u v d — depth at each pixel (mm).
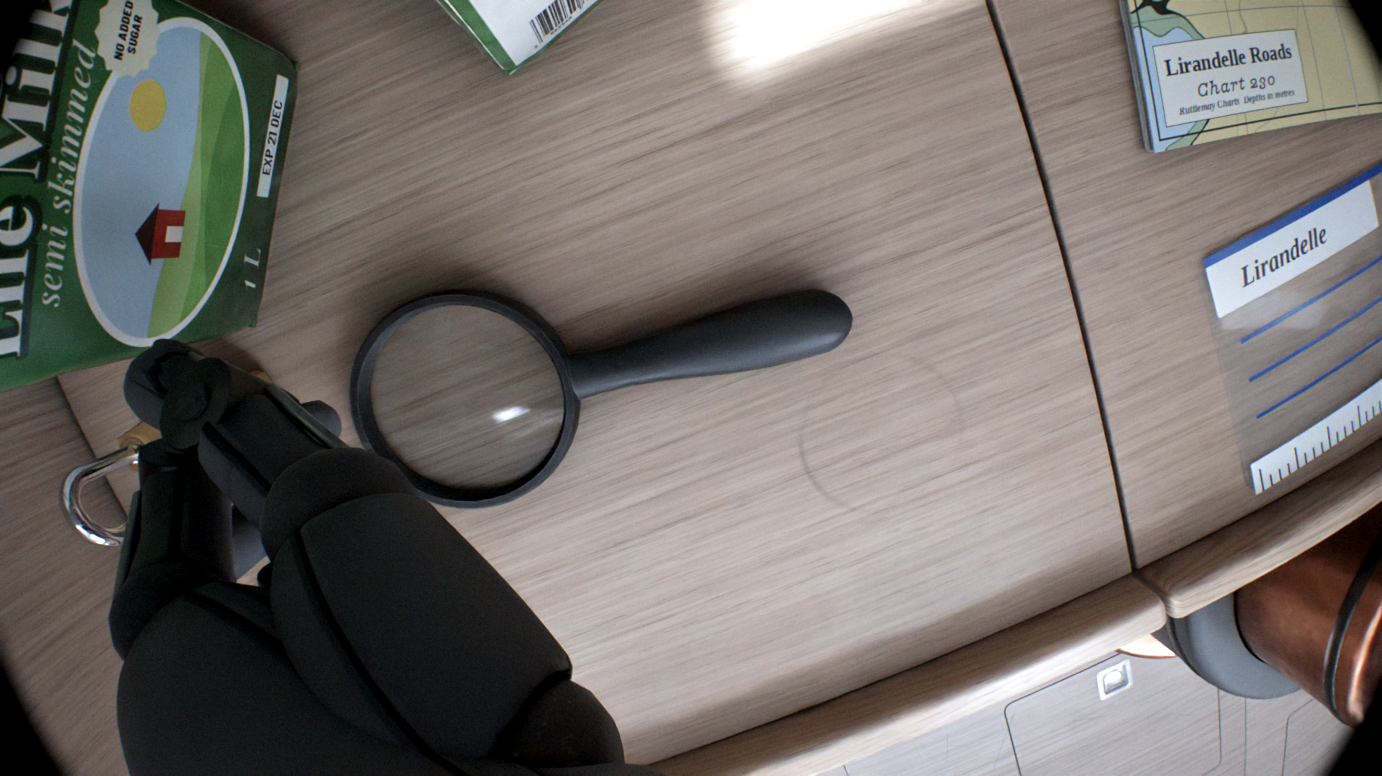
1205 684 1286
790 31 199
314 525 68
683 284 212
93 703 172
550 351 201
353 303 206
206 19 142
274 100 180
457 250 205
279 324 206
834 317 202
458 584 65
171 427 84
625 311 213
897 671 246
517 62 188
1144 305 225
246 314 196
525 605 70
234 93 161
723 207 208
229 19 186
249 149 174
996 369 225
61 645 169
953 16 202
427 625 59
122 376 205
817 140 206
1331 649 387
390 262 205
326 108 194
